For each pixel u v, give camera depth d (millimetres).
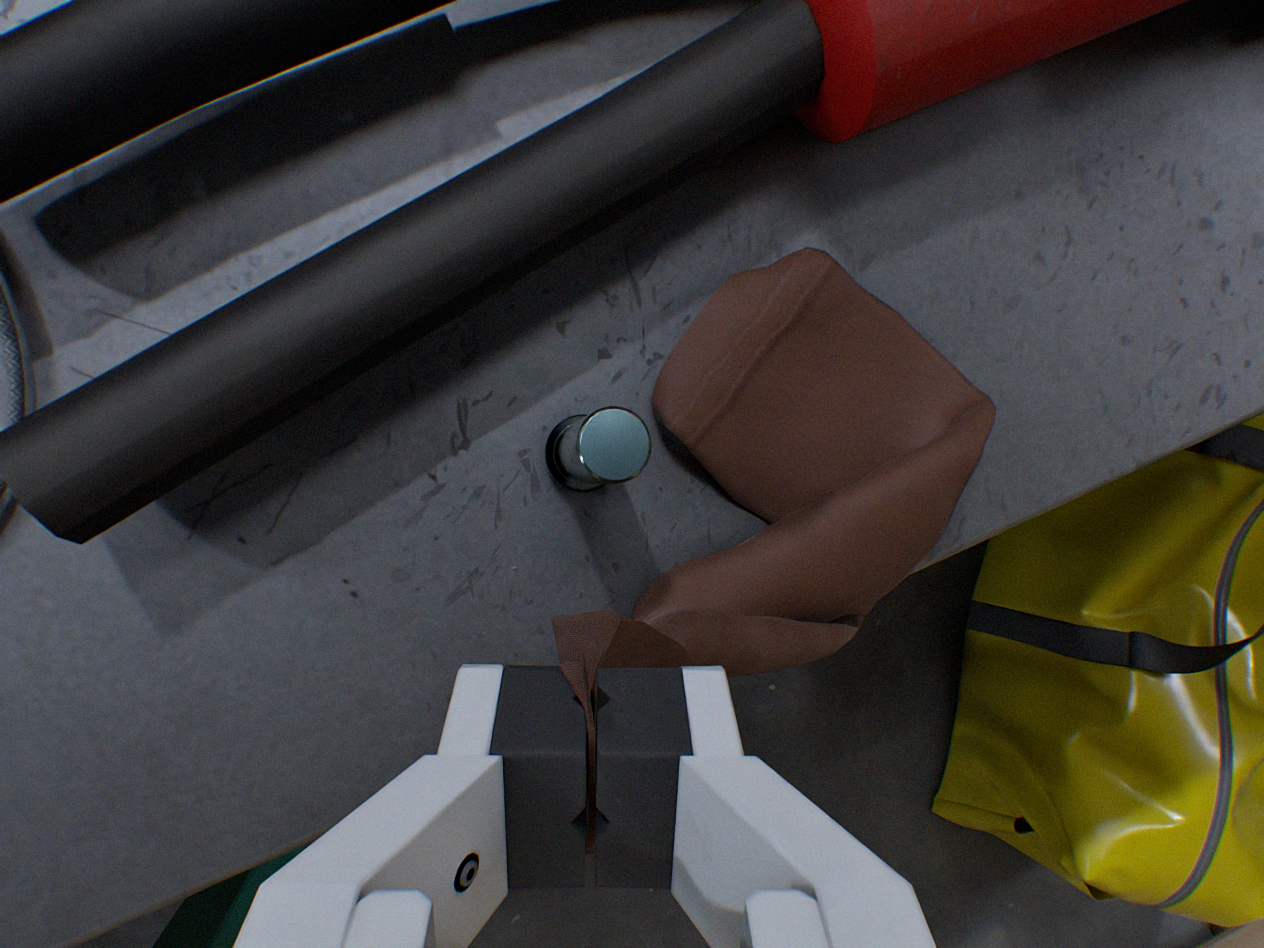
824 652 200
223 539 195
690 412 204
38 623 188
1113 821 904
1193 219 238
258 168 195
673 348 206
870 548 202
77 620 189
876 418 219
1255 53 242
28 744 188
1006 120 228
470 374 204
